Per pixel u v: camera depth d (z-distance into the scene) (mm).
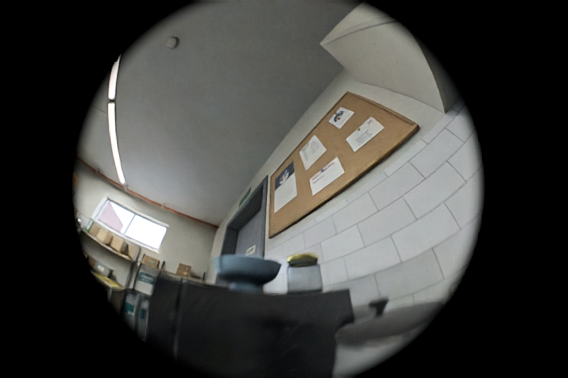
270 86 966
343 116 608
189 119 1116
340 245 386
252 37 685
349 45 341
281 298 163
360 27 207
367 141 434
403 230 252
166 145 1289
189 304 102
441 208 189
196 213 2259
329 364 110
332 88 863
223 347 87
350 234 374
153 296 85
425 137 259
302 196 648
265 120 1176
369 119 455
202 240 2284
